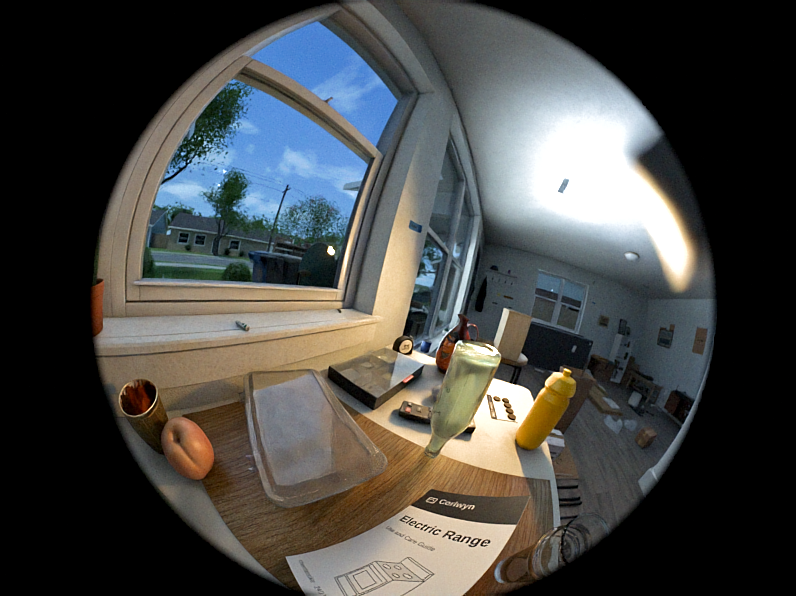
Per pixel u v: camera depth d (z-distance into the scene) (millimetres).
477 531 53
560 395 207
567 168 831
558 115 391
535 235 2530
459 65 334
